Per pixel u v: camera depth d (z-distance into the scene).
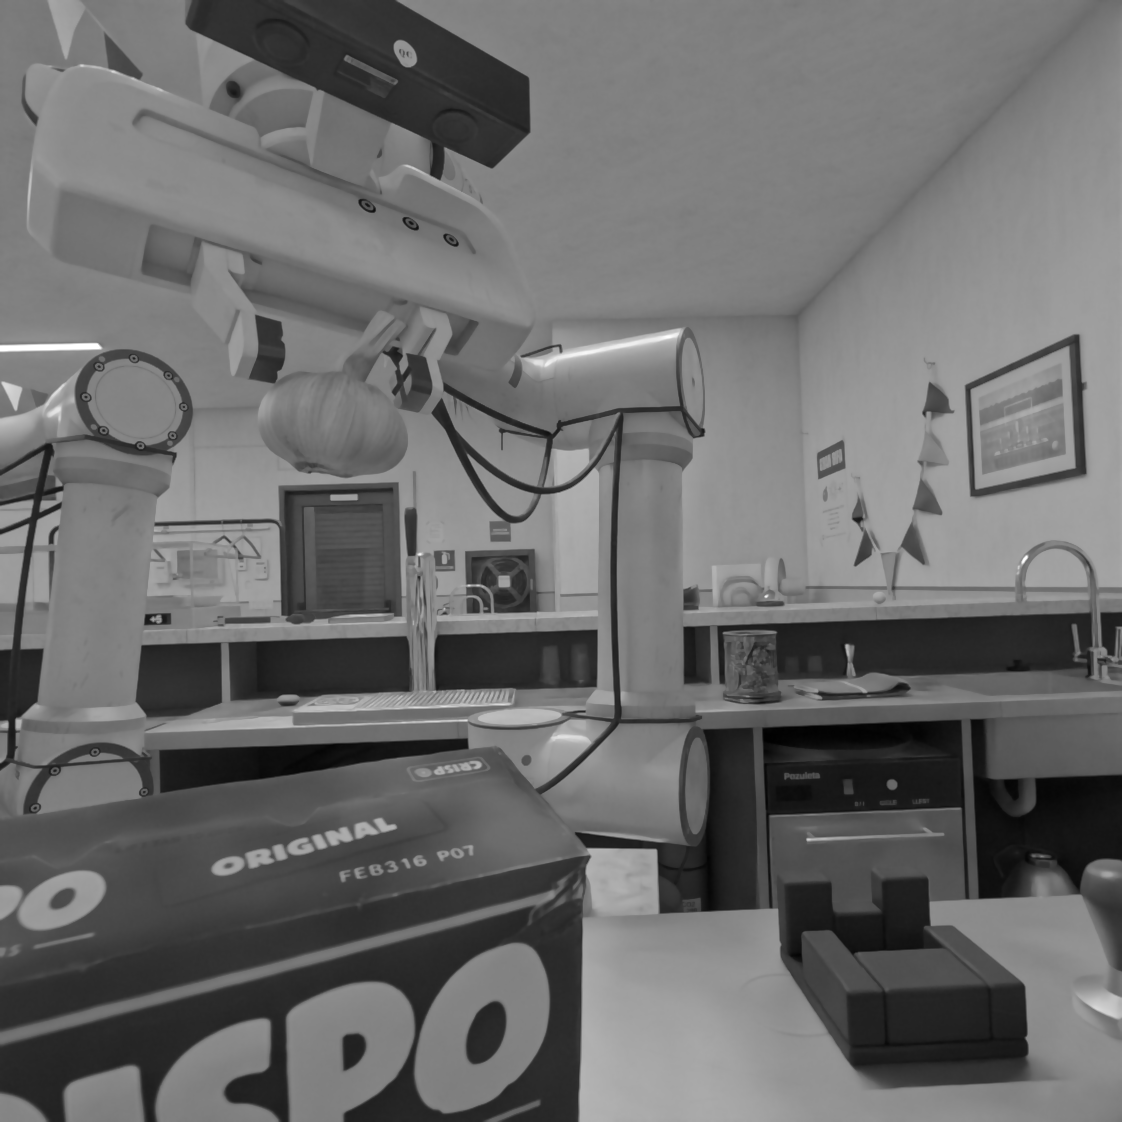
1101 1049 0.394
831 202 3.469
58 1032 0.112
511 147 0.300
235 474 6.897
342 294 0.303
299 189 0.295
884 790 1.586
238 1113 0.126
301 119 0.317
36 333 4.834
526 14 2.266
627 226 3.639
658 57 2.471
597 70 2.524
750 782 1.615
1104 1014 0.409
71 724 0.735
